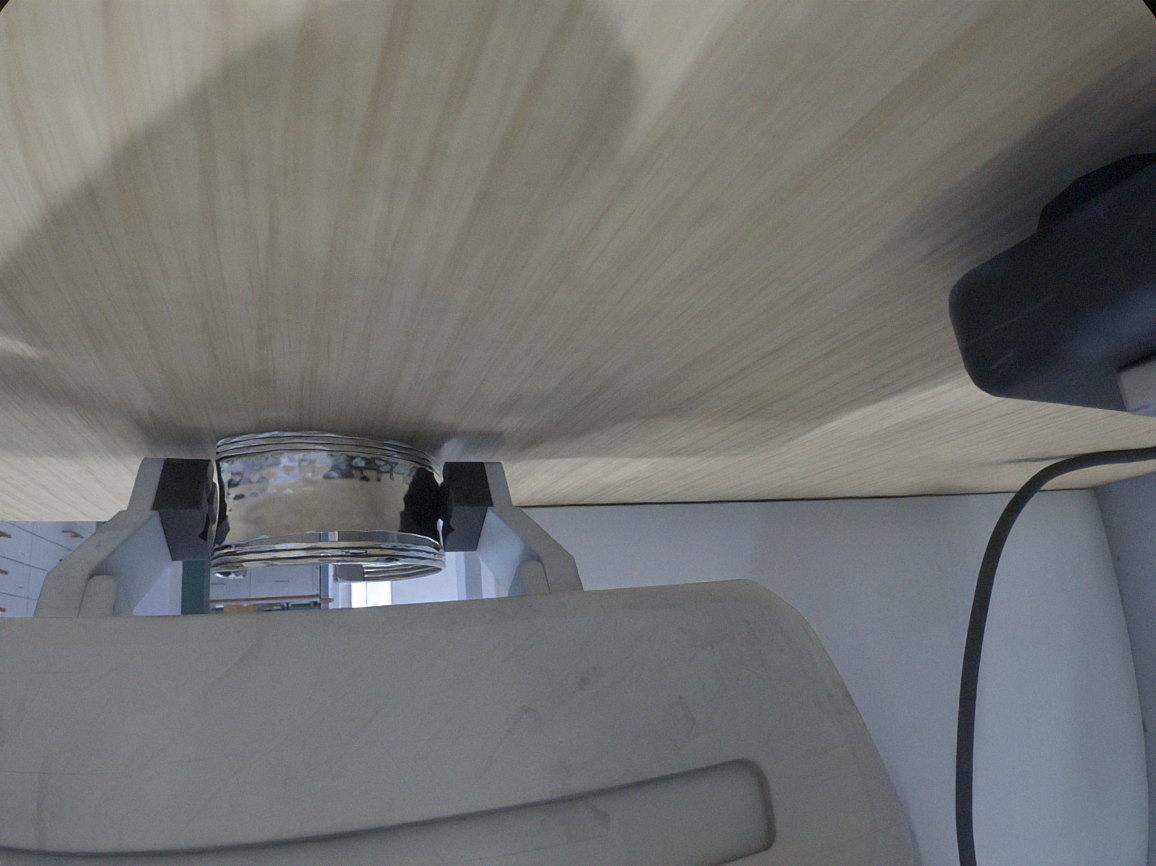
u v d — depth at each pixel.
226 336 0.088
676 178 0.066
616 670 0.113
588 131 0.058
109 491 0.162
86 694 0.084
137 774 0.079
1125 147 0.063
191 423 0.120
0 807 0.068
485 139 0.057
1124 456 0.272
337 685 0.097
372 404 0.121
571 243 0.076
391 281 0.079
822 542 0.299
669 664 0.117
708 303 0.094
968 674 0.232
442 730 0.097
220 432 0.127
